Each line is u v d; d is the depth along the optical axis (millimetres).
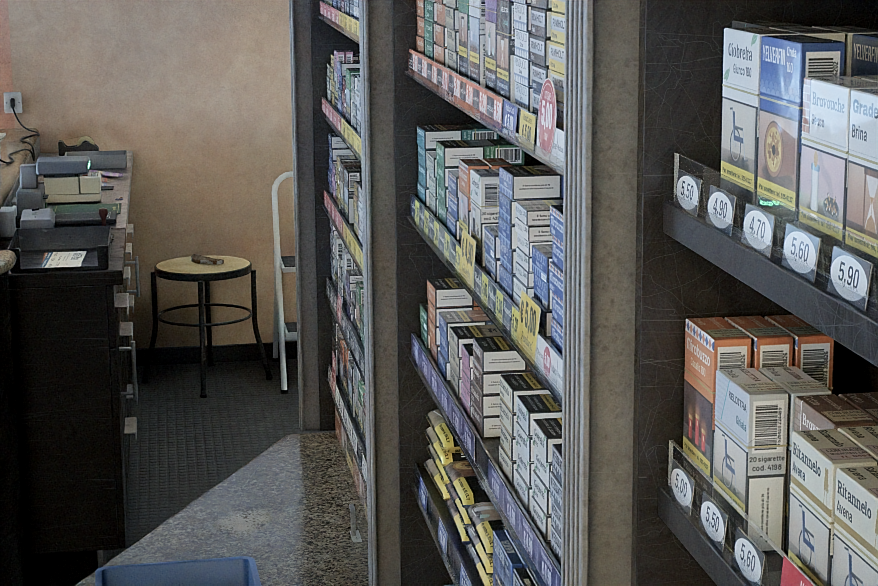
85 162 5296
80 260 4755
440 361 1983
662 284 1037
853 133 772
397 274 2133
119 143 6962
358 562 2669
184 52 6929
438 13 1911
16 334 4647
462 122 2108
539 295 1450
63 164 5287
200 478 5720
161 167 7005
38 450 4717
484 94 1605
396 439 2187
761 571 892
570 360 1068
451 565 1913
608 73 1019
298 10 3193
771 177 880
